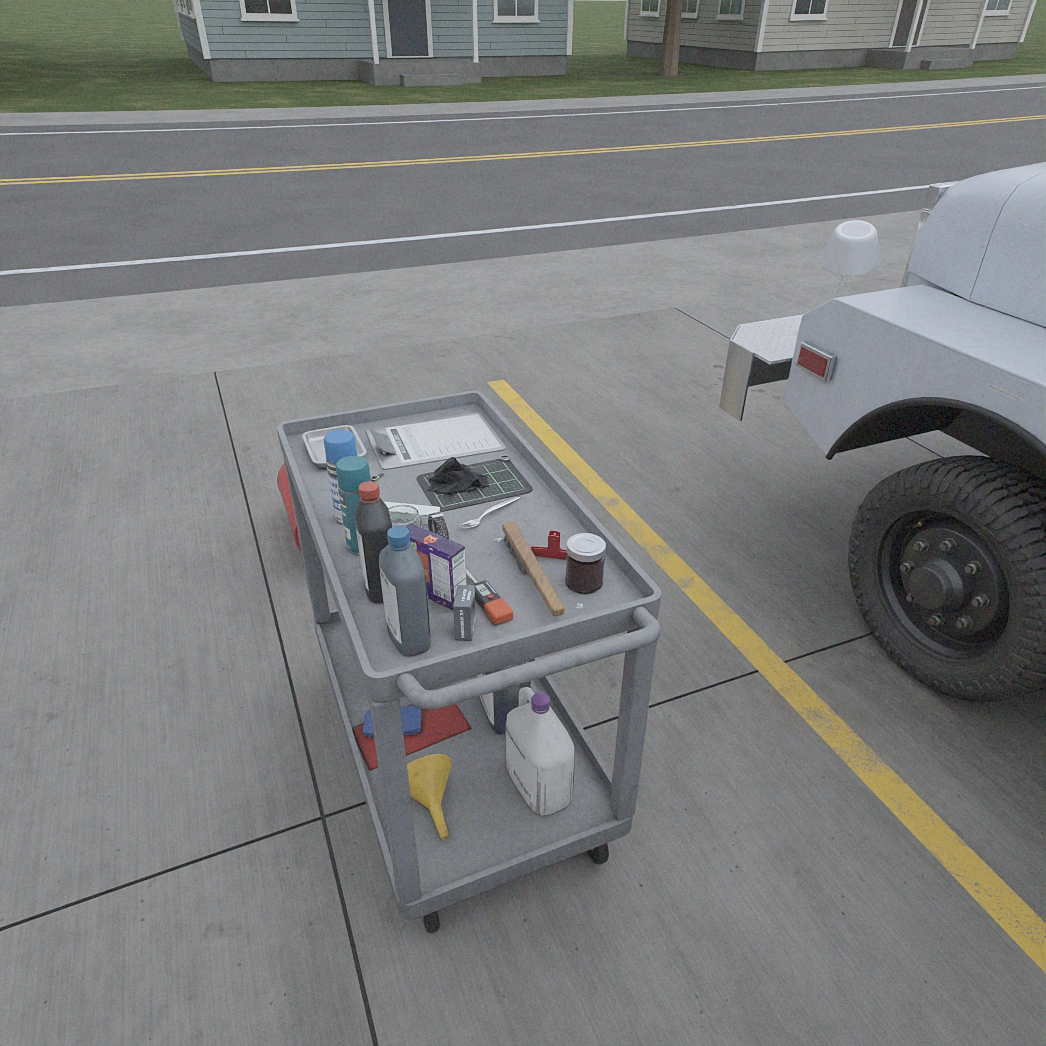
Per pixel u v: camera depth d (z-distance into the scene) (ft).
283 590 9.115
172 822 6.563
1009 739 7.384
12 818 6.600
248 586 9.172
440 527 5.220
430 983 5.513
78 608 8.827
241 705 7.635
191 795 6.781
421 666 4.207
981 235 7.492
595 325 16.664
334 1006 5.390
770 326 9.431
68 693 7.761
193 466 11.500
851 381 7.847
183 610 8.807
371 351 15.319
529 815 6.043
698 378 14.358
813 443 12.269
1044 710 7.691
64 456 11.705
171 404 13.229
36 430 12.385
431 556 4.664
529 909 5.954
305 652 8.254
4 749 7.193
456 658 4.279
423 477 6.114
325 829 6.553
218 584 9.200
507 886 6.104
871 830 6.556
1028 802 6.814
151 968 5.599
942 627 7.703
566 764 5.793
